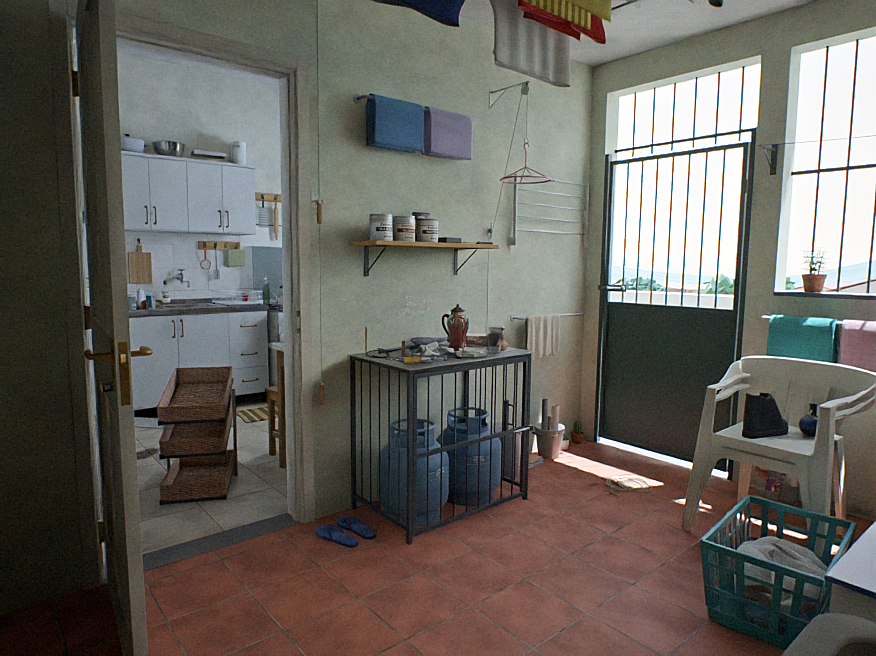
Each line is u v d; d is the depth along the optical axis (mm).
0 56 1854
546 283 3745
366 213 2814
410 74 2905
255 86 5246
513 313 3567
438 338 3018
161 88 4743
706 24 3140
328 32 2594
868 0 2667
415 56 2914
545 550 2500
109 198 1349
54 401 2044
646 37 3336
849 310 2815
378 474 2769
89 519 2141
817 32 2838
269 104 5347
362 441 2811
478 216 3299
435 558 2426
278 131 5428
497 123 3328
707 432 2639
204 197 4750
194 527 2685
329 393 2774
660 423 3657
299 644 1868
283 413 3428
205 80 4961
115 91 1334
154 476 3314
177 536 2594
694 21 3104
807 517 2220
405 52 2873
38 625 1941
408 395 2468
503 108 3348
